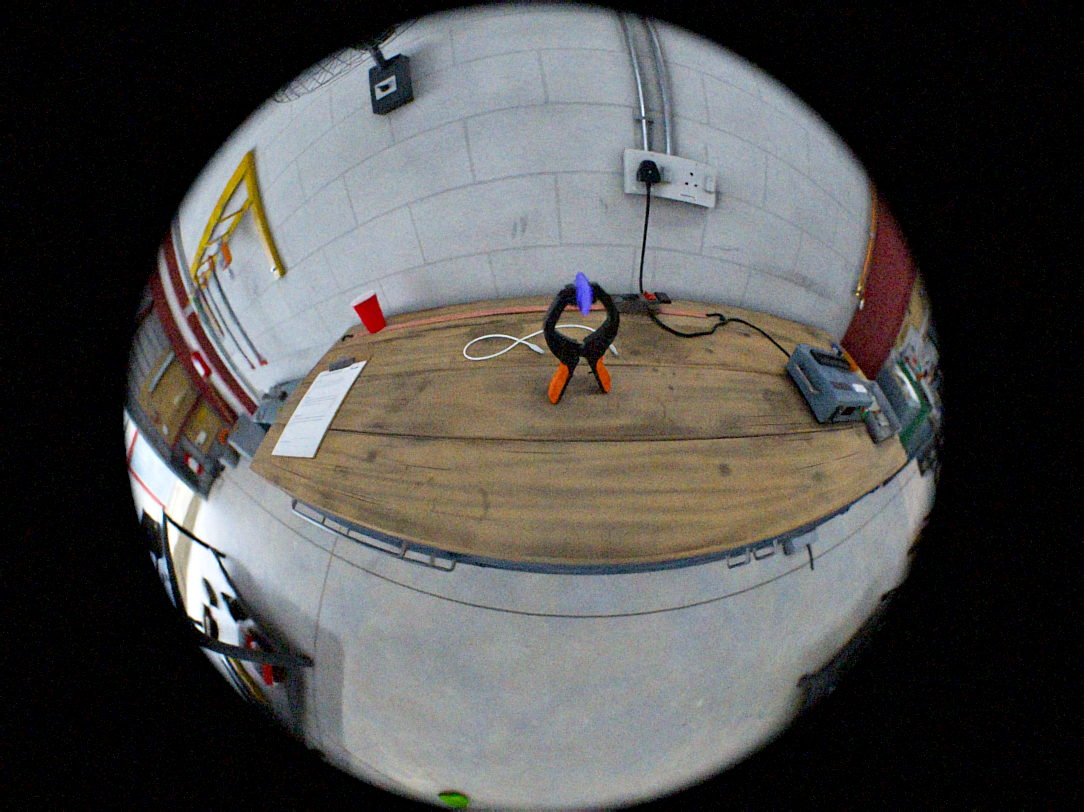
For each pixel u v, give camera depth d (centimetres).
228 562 66.8
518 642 70.7
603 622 73.1
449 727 37.5
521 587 87.2
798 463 24.2
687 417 33.5
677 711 33.9
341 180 35.6
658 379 39.4
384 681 50.6
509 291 67.8
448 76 16.5
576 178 41.4
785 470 24.3
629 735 30.3
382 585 86.6
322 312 72.7
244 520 100.0
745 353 42.3
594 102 24.0
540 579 89.0
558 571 49.4
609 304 26.7
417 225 51.6
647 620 70.1
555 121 29.7
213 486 120.5
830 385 23.6
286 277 57.4
